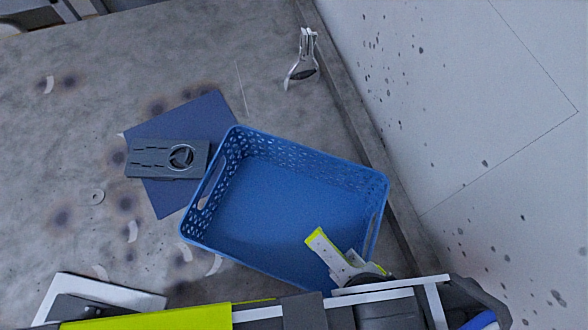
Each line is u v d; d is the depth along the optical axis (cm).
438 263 53.4
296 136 63.6
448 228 51.6
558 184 30.4
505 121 34.4
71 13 127.1
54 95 68.5
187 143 59.8
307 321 17.0
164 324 14.3
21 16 166.9
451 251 52.8
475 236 45.3
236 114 65.9
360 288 19.6
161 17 77.4
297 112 65.9
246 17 77.0
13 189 59.9
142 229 56.5
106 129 64.9
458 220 48.3
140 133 63.9
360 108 66.0
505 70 32.5
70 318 48.5
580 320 32.4
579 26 24.9
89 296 51.1
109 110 66.8
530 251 36.2
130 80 69.8
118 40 74.6
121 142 63.6
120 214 57.6
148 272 53.5
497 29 32.0
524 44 29.7
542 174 31.8
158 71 70.7
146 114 66.2
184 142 59.9
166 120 65.1
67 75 70.6
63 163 62.0
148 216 57.4
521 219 36.1
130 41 74.4
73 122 65.7
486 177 39.7
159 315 14.4
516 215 36.7
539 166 31.9
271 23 76.1
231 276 53.1
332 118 65.2
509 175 36.0
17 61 72.5
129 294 51.1
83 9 173.5
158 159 58.7
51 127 65.3
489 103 35.8
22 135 64.6
